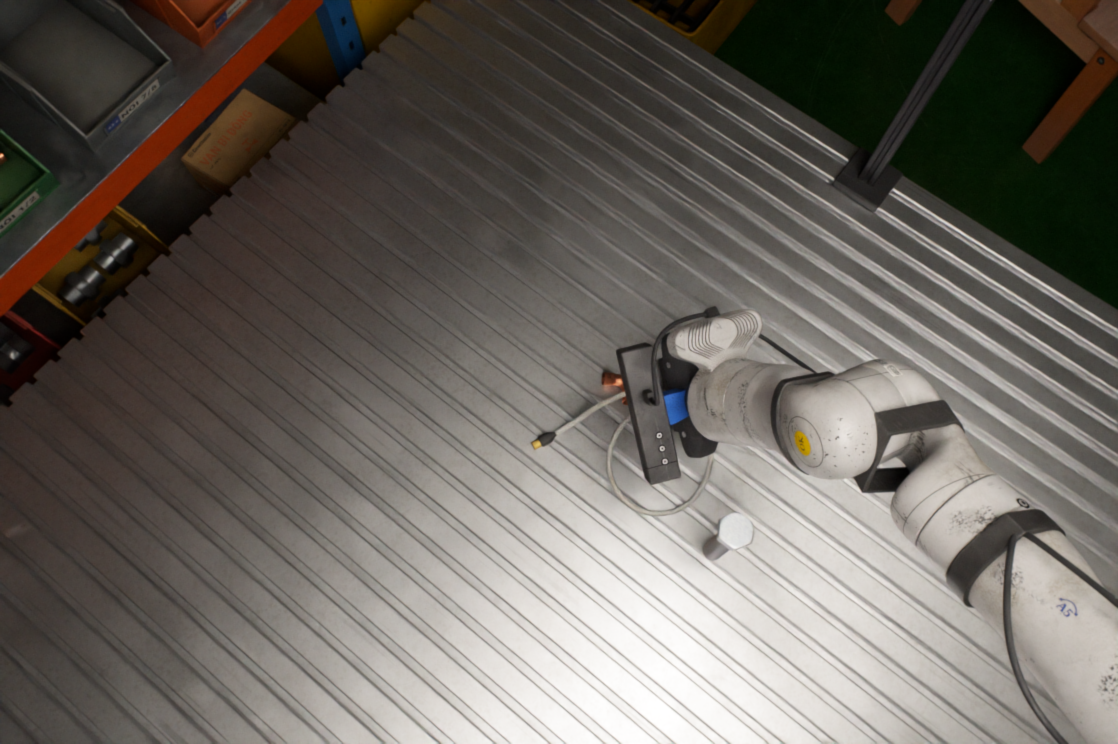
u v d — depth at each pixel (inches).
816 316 40.23
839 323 40.13
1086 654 19.54
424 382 39.49
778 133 43.33
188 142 57.96
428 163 42.56
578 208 41.87
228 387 38.82
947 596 36.32
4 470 37.55
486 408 38.64
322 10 48.50
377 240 41.73
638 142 43.62
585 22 45.66
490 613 35.87
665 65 44.54
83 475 37.56
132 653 35.71
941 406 24.06
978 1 31.16
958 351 39.81
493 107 43.62
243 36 44.53
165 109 43.09
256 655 35.27
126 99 41.33
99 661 35.16
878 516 37.33
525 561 36.55
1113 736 19.02
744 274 41.38
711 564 37.07
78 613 36.05
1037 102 84.04
